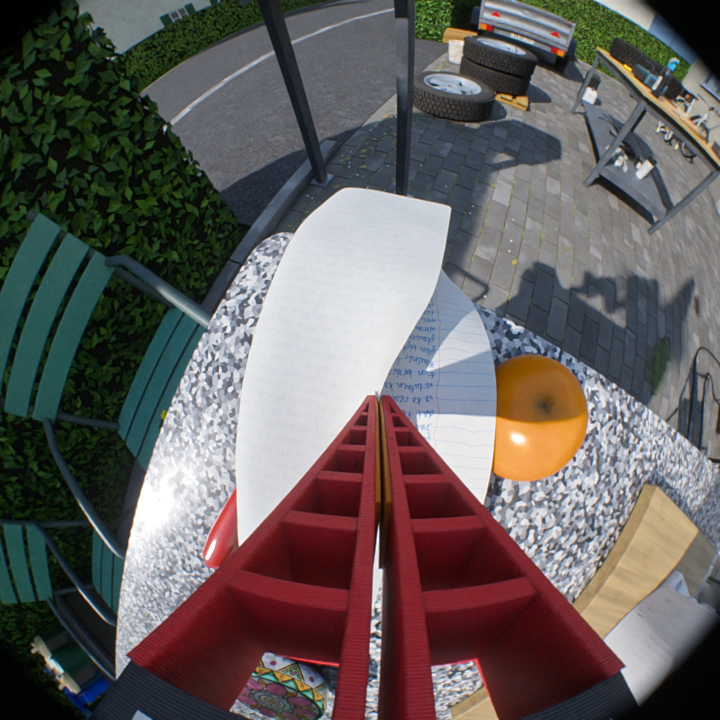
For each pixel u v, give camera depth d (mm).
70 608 307
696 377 619
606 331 803
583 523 118
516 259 933
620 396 134
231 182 1267
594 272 866
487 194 1024
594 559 106
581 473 128
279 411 130
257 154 1305
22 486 354
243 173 1272
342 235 159
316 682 93
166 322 569
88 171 360
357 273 143
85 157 327
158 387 528
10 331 219
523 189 1010
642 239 853
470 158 1091
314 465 51
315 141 914
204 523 157
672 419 629
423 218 166
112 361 709
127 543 824
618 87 1387
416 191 1069
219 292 1009
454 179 1064
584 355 804
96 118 280
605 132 844
